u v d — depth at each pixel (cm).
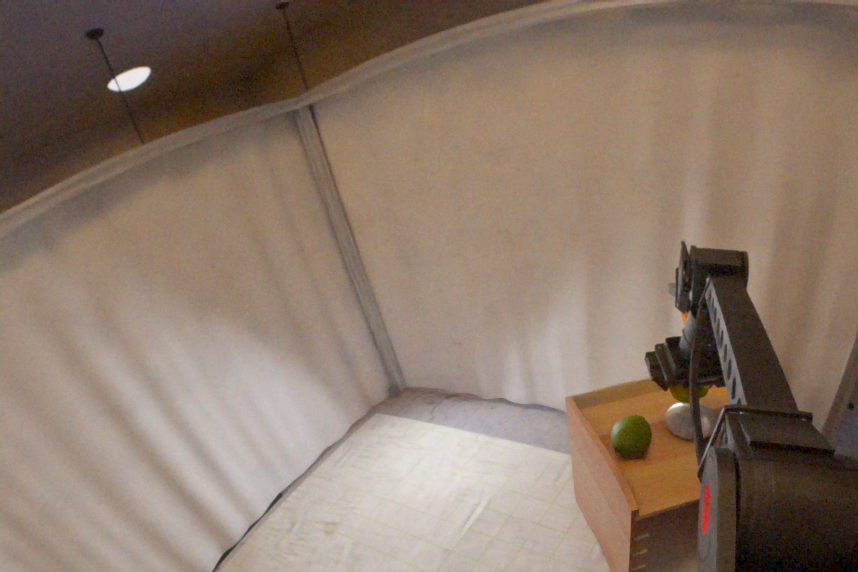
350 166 77.9
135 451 72.6
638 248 73.1
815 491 16.9
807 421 21.0
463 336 111.4
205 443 87.5
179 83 182.2
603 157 60.8
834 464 17.4
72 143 159.2
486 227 81.8
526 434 113.9
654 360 60.6
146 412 71.6
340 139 71.8
